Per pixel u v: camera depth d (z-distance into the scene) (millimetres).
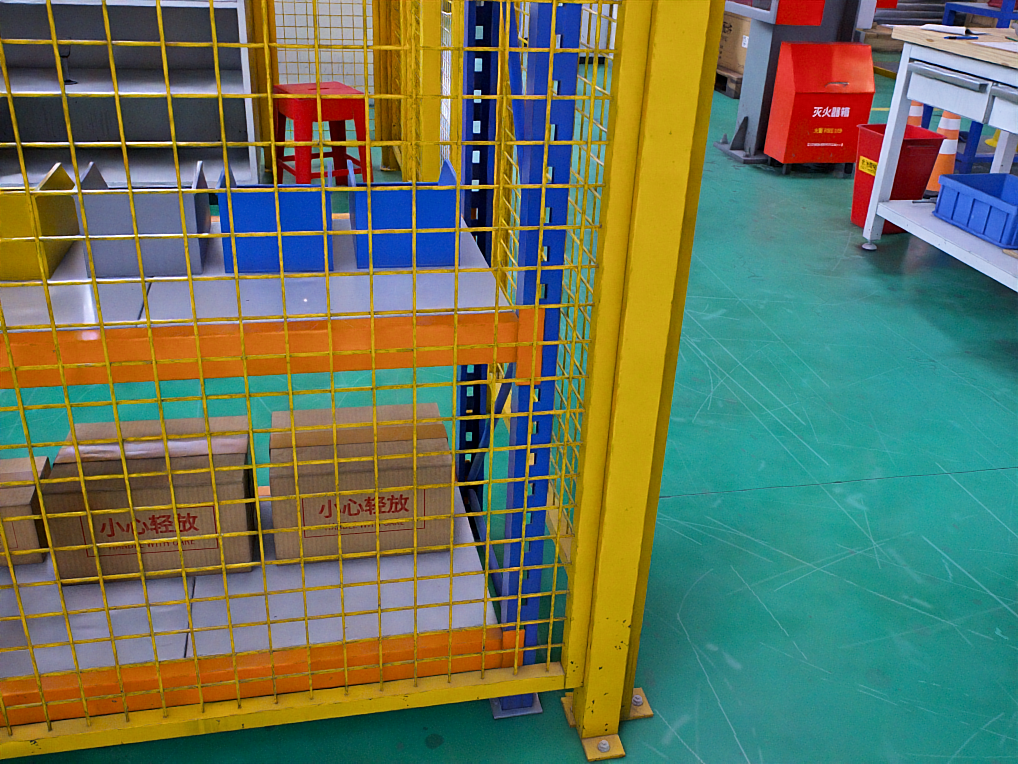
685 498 2129
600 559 1340
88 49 4024
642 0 1021
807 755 1495
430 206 1364
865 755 1500
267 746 1465
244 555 1580
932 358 2864
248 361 1188
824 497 2157
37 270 1289
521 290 1228
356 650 1446
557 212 1178
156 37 4057
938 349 2925
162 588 1552
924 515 2110
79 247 1415
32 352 1127
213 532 1549
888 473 2262
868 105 4689
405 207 1358
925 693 1626
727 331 2978
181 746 1458
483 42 1550
